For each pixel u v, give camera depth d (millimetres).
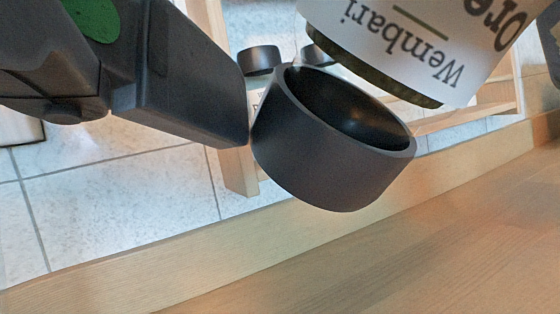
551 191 355
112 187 260
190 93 57
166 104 50
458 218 344
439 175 430
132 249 266
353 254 312
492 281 219
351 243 337
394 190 392
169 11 54
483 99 472
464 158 455
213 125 64
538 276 213
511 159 523
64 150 241
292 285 276
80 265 244
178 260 276
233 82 76
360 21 51
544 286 203
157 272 268
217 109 66
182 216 287
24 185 229
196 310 262
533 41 575
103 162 256
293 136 66
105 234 257
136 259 260
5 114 203
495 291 207
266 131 72
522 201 346
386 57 51
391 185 390
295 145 66
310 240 338
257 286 285
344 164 65
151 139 273
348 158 64
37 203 233
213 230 289
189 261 280
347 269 285
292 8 332
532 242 257
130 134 265
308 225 336
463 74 53
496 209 343
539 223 286
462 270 244
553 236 260
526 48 564
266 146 72
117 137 260
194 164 291
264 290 277
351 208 75
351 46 53
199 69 62
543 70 597
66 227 243
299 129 65
